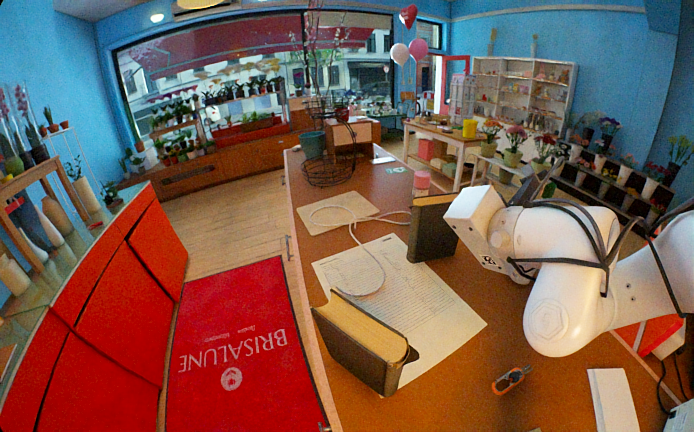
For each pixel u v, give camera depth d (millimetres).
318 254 681
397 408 319
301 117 3684
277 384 1027
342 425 296
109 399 470
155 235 1383
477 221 258
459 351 402
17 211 688
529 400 285
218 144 3338
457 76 2960
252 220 2488
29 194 761
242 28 3551
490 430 259
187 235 2265
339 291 559
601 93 2194
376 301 529
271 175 3660
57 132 679
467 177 2765
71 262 573
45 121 902
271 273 1777
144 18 1978
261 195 3031
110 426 389
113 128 2503
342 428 291
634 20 1201
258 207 2743
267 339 1271
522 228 211
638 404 180
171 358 1050
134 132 2659
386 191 1015
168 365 1006
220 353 1149
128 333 793
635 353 270
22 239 375
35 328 262
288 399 959
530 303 176
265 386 1009
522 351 374
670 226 86
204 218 2578
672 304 85
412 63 4675
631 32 1335
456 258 638
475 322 454
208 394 910
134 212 1171
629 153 1881
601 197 2292
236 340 1243
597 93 2256
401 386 354
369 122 1238
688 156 1124
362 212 866
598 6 1541
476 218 257
